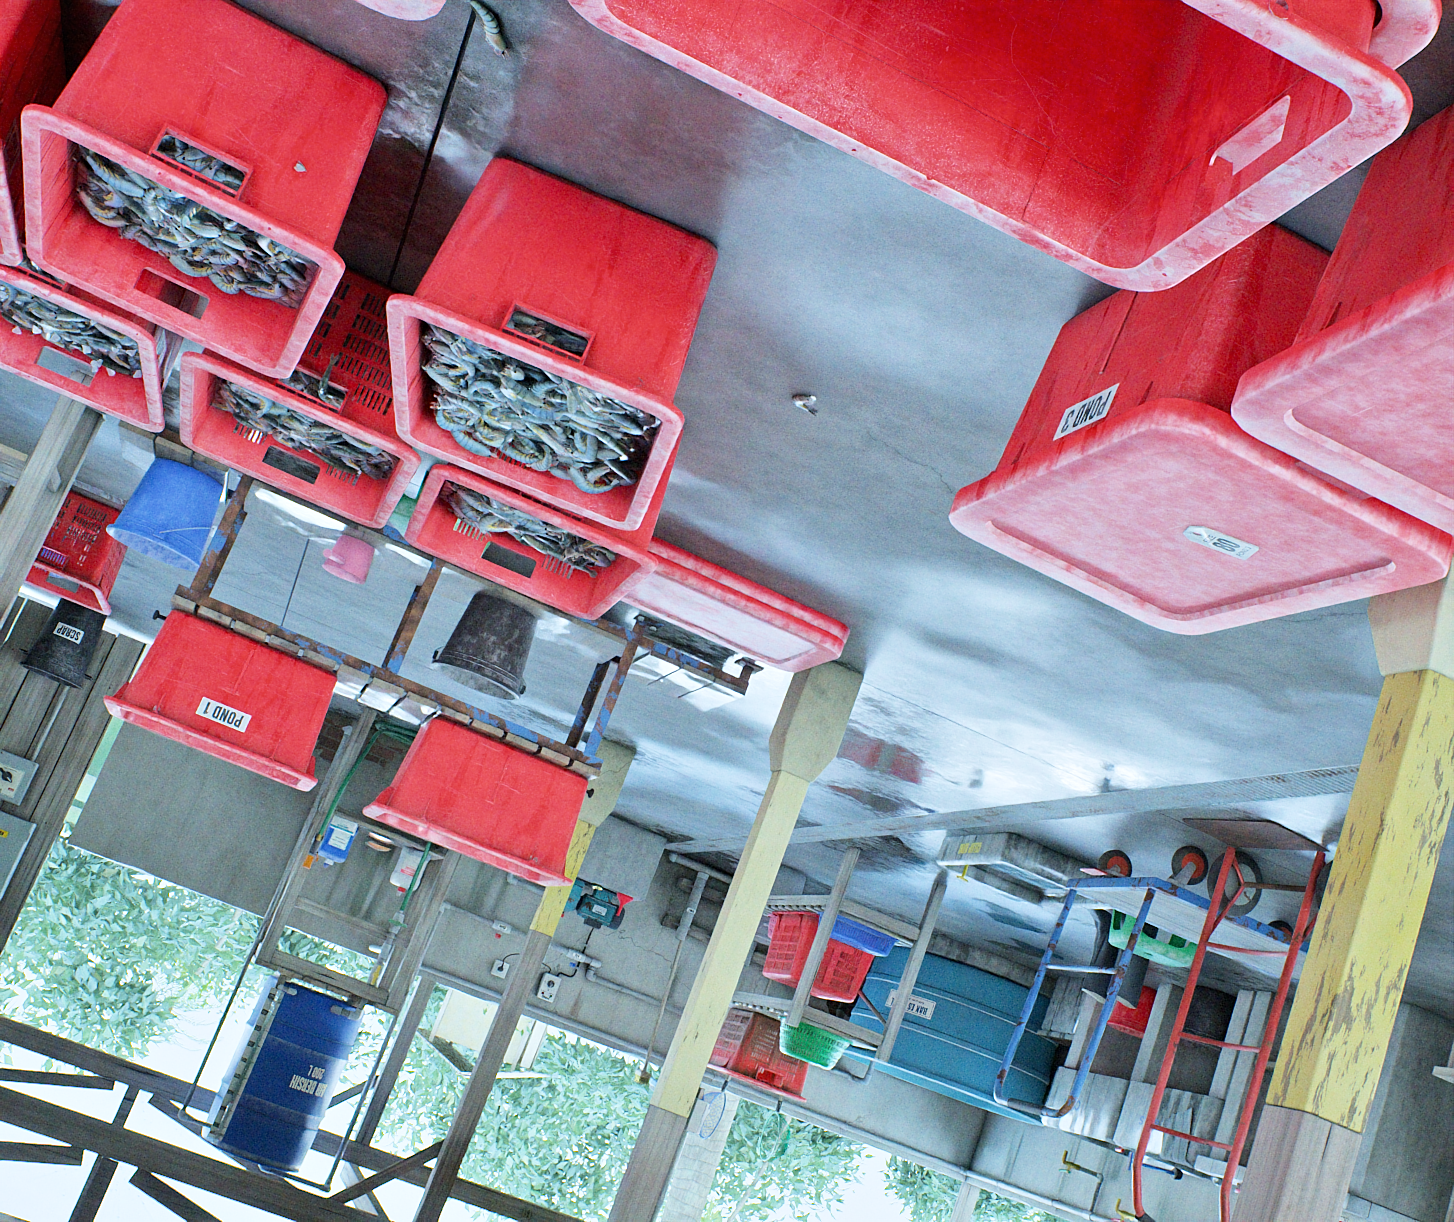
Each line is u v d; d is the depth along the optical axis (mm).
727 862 10136
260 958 9041
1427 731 2306
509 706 7707
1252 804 4861
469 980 10123
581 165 2717
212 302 3152
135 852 9695
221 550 5383
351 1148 9845
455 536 4064
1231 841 5327
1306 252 2199
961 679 4711
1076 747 4953
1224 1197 4789
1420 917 2263
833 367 3096
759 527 4095
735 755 6906
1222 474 2134
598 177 2735
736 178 2584
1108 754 4902
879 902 9449
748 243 2765
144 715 4865
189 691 4937
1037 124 1644
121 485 6199
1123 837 5830
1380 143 1333
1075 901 6744
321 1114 9263
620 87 2458
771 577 4442
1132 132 1669
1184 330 2189
